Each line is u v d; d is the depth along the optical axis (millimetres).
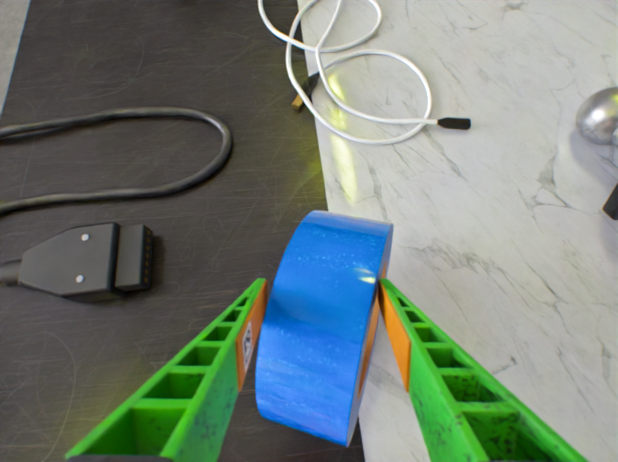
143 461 72
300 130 372
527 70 382
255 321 156
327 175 347
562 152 343
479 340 284
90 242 307
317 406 173
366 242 189
